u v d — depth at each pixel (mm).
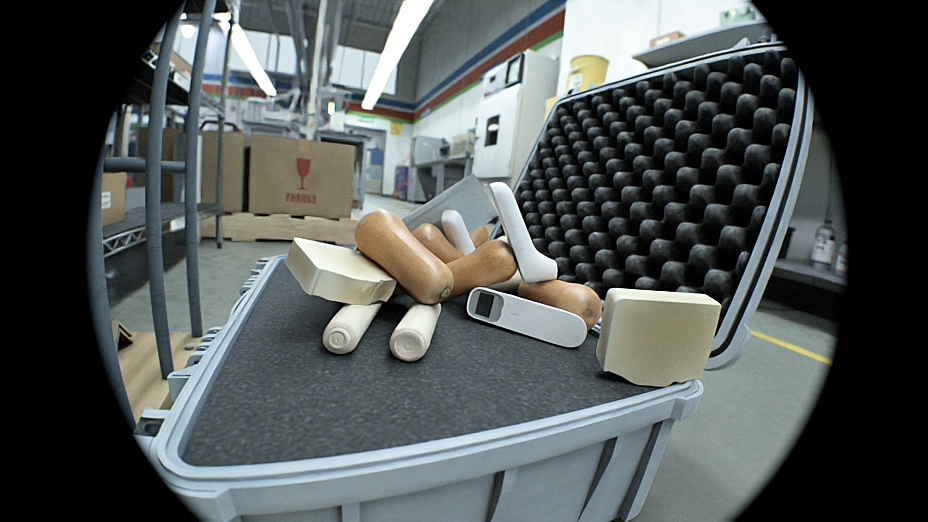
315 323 334
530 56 3246
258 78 7489
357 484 152
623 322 264
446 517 196
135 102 991
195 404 177
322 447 173
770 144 322
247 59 6087
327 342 270
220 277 896
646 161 442
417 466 164
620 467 260
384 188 10947
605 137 540
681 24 1902
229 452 156
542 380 273
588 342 361
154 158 320
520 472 210
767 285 1499
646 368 269
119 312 573
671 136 445
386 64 6306
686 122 399
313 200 1535
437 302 333
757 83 340
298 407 203
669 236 394
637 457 267
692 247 352
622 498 279
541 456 198
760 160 307
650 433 264
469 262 411
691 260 337
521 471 210
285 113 9131
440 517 194
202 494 119
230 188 1381
